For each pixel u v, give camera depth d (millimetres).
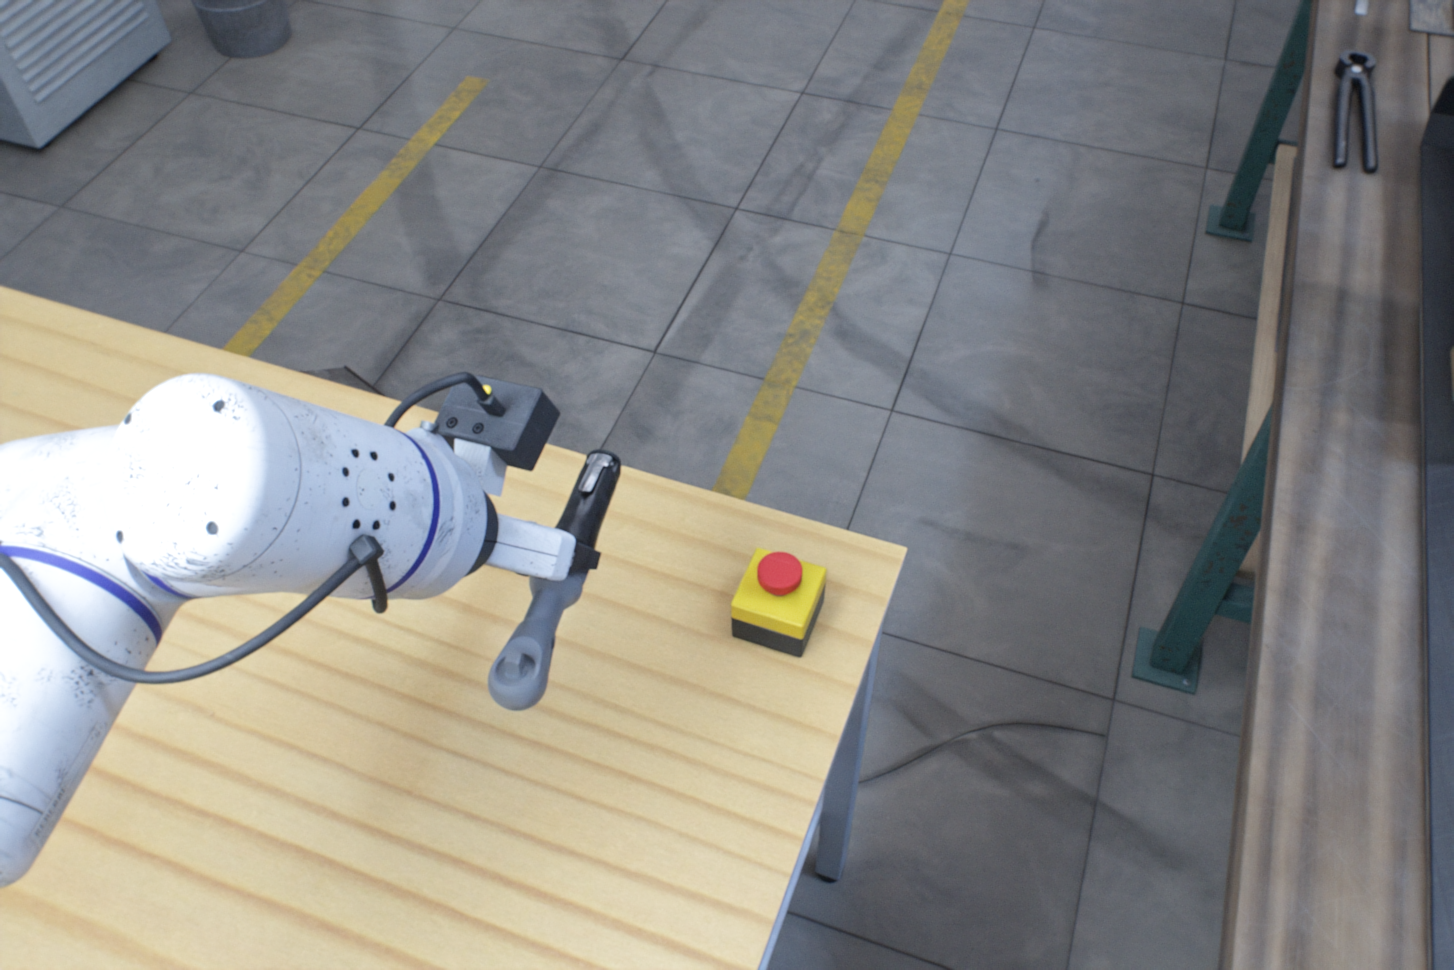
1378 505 1136
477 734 1027
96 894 943
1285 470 1165
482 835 969
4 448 666
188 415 549
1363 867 912
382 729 1032
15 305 1392
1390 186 1449
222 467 536
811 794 987
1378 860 915
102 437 633
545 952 909
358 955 909
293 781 1002
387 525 618
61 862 960
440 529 661
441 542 665
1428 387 1218
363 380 2186
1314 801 947
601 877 945
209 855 962
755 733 1024
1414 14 1694
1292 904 895
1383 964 866
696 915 925
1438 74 1603
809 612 1040
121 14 2991
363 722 1036
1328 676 1018
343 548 597
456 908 931
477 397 737
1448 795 936
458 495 679
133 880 949
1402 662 1026
